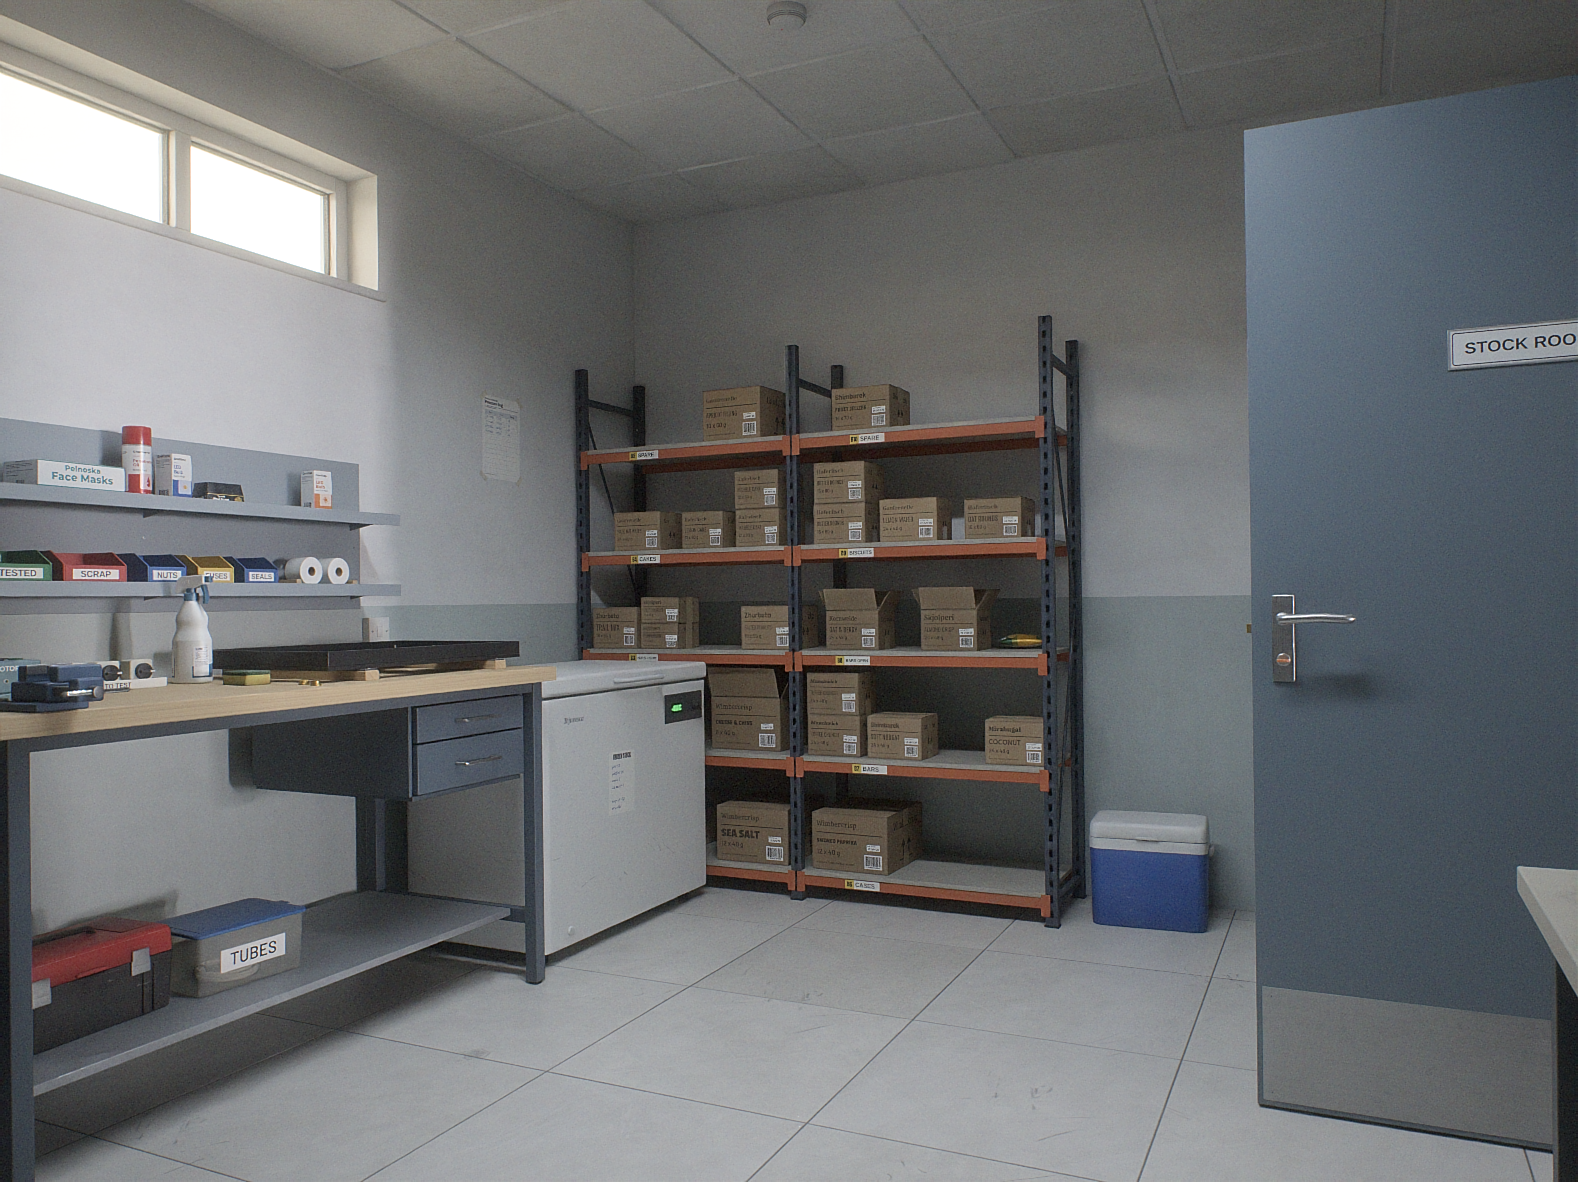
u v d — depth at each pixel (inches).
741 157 170.61
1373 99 152.09
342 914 131.26
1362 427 94.54
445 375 158.91
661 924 156.06
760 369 190.81
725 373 193.59
